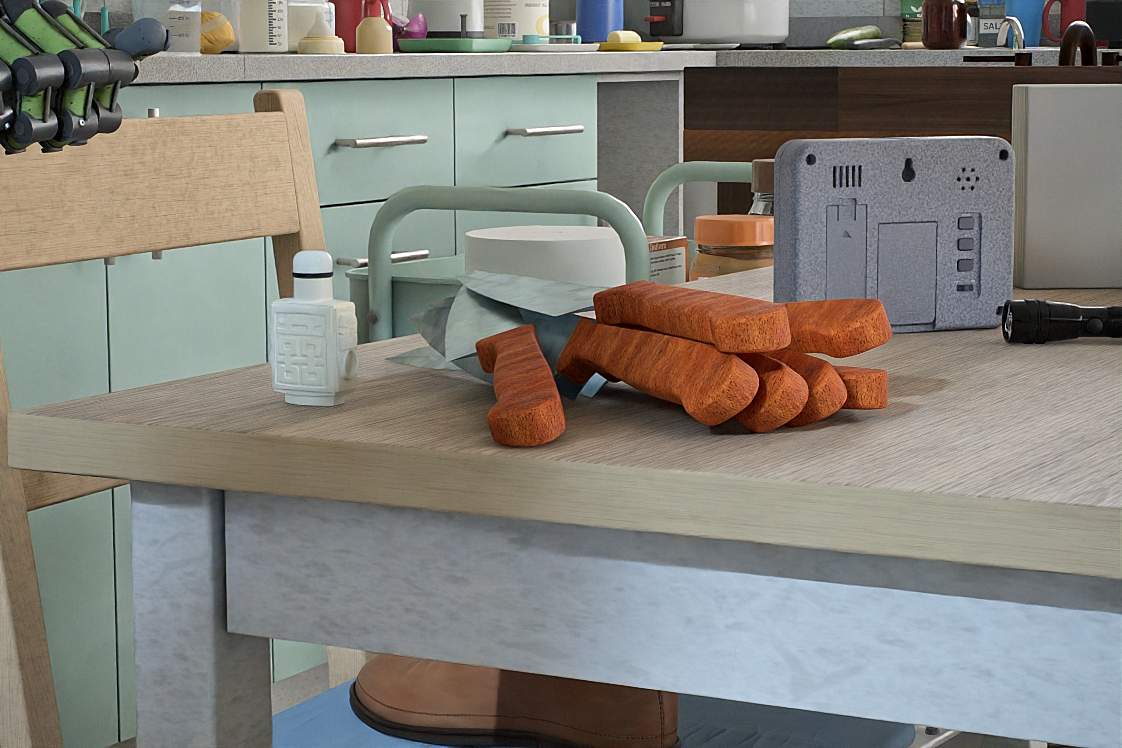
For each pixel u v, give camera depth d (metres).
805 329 1.034
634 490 0.898
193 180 1.635
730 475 0.879
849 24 4.545
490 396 1.076
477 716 1.528
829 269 1.281
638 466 0.897
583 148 3.747
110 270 2.795
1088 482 0.859
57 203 1.501
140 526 1.054
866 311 1.023
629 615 0.954
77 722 2.792
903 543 0.850
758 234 1.935
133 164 1.575
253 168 1.701
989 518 0.834
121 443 1.009
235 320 3.006
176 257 2.898
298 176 1.756
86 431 1.017
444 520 0.990
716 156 3.017
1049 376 1.133
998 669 0.884
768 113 2.978
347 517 1.012
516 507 0.922
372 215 3.254
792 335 1.039
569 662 0.969
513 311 1.100
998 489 0.846
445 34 3.990
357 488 0.956
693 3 4.233
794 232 1.273
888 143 1.284
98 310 2.781
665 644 0.948
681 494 0.889
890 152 1.285
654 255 2.079
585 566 0.961
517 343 1.023
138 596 1.059
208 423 1.003
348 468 0.957
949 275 1.306
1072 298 1.478
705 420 0.954
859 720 1.621
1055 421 0.998
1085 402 1.050
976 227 1.309
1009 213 1.314
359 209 3.227
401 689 1.569
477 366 1.108
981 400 1.058
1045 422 0.995
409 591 1.002
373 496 0.953
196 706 1.051
